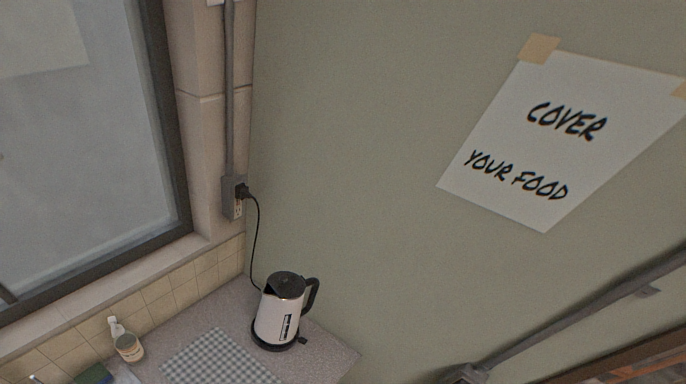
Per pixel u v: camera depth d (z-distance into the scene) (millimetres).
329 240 679
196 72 496
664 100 281
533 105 340
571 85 313
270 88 559
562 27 297
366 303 714
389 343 740
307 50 475
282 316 708
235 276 1017
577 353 459
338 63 455
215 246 836
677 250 330
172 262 760
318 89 499
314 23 446
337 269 715
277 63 522
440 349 640
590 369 450
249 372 786
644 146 304
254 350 835
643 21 266
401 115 437
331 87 483
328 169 574
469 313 545
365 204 563
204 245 805
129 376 775
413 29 374
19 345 598
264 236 840
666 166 302
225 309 925
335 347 848
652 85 281
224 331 873
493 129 376
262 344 820
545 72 320
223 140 620
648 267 353
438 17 353
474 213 446
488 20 328
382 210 546
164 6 463
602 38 285
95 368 749
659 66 273
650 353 389
